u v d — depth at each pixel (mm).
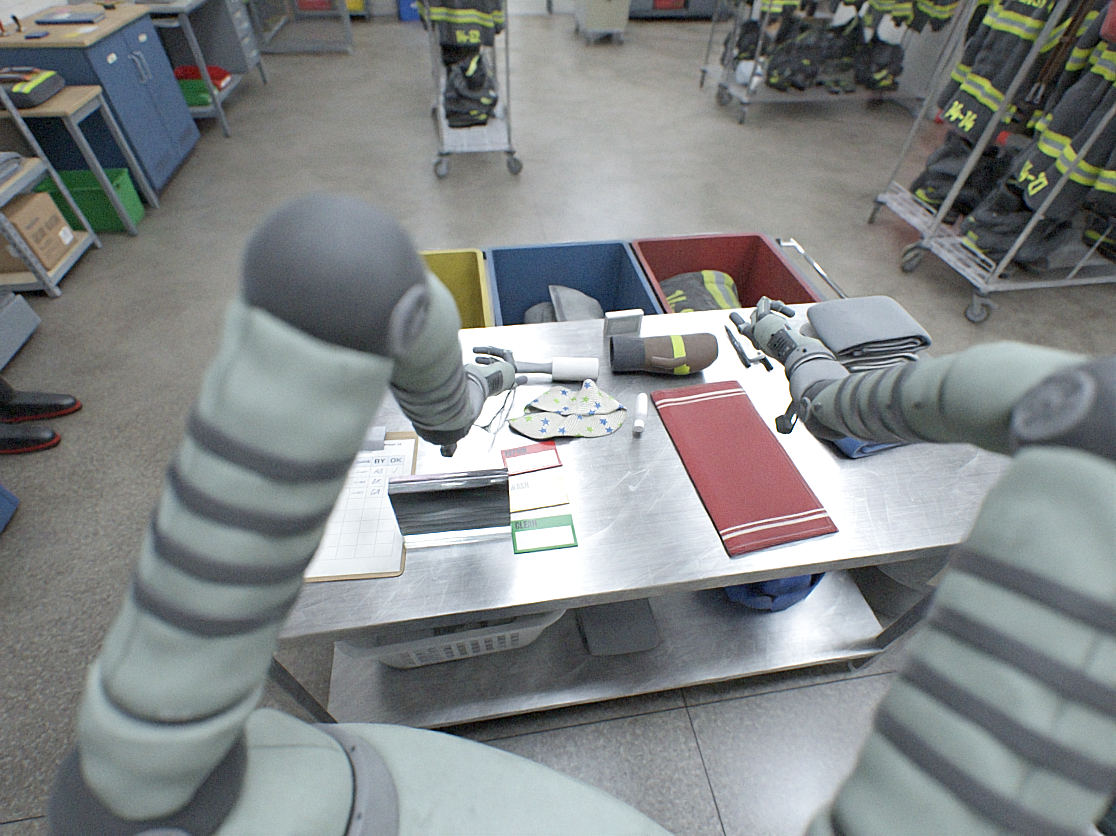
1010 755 267
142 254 3213
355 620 823
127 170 3372
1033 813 258
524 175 4128
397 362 389
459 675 1426
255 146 4402
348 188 3900
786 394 1194
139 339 2665
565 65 6310
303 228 273
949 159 3139
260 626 334
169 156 3796
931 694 295
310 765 477
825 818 333
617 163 4331
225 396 288
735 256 1960
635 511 972
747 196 3962
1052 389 313
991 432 372
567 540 922
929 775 282
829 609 1576
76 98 2963
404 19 7720
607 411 1129
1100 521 271
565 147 4542
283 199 3755
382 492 982
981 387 380
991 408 364
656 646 1491
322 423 300
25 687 1563
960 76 3108
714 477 1017
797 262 3324
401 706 1371
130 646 318
